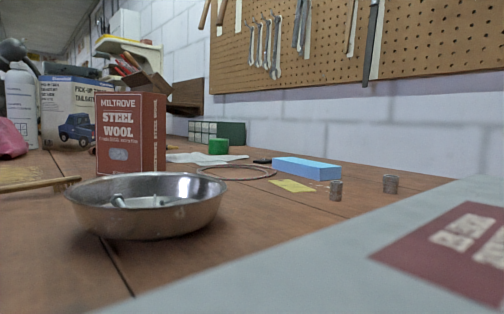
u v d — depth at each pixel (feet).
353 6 2.569
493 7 1.855
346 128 2.817
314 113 3.123
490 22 1.867
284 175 1.954
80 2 11.455
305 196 1.422
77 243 0.812
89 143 2.894
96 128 1.676
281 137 3.543
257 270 0.361
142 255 0.756
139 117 1.551
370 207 1.273
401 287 0.335
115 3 9.434
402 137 2.398
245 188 1.542
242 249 0.814
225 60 4.303
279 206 1.240
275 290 0.320
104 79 6.397
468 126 2.040
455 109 2.096
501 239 0.493
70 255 0.743
